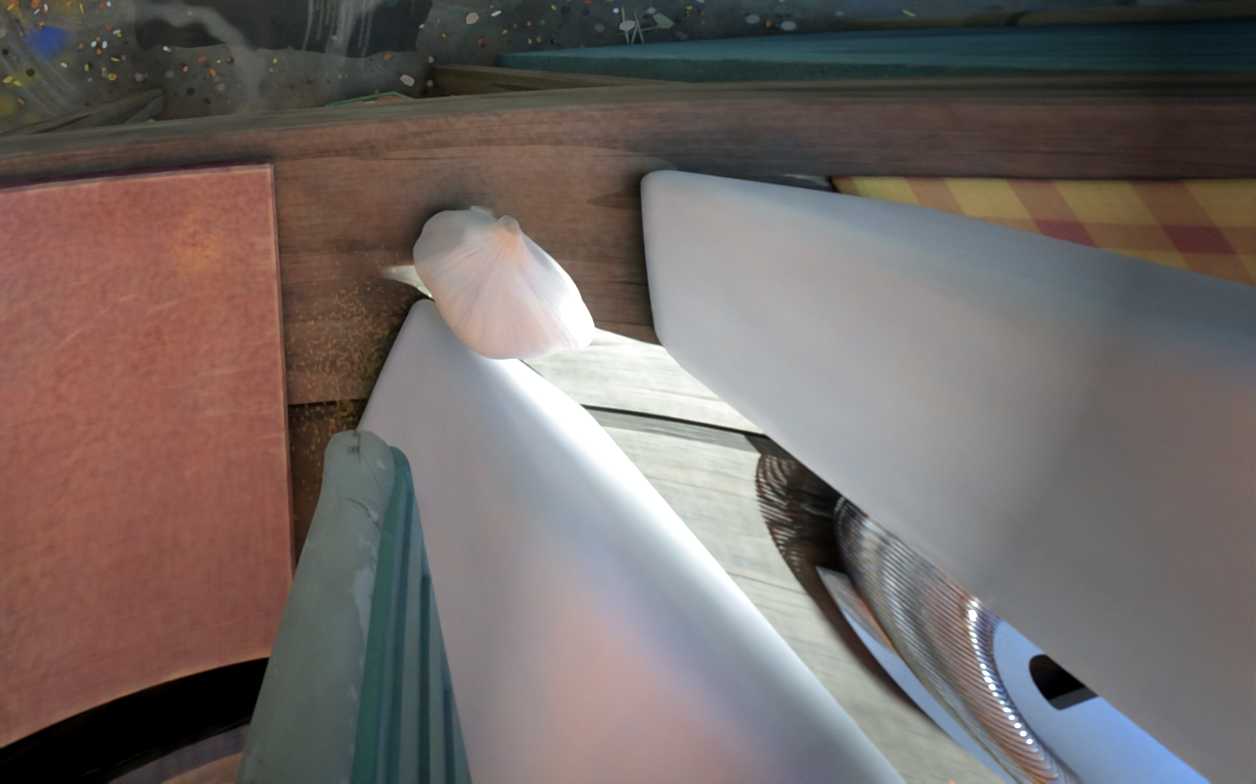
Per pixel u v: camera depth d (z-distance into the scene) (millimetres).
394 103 299
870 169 203
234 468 181
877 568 197
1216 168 204
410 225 200
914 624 185
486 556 127
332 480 55
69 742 191
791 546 201
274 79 959
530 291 148
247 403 182
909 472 143
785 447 165
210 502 181
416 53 964
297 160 199
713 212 169
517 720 116
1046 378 126
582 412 183
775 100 205
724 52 622
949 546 141
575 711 112
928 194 201
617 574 117
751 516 201
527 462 129
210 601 181
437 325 174
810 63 480
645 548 132
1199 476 119
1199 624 122
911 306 137
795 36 889
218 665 181
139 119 767
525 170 201
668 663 113
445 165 200
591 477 143
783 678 129
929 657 197
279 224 198
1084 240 202
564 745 112
